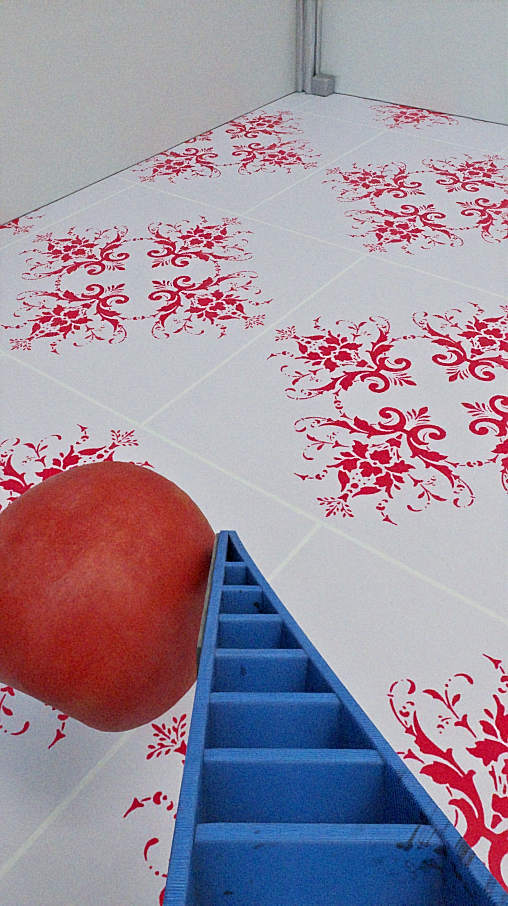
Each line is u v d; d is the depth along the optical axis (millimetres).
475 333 425
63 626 154
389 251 504
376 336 426
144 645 159
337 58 752
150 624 160
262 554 306
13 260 513
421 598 287
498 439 355
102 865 218
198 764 88
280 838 76
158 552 165
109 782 237
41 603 154
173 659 166
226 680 117
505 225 528
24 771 241
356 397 383
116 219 558
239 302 460
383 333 428
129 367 411
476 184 584
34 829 227
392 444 355
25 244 531
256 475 342
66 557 158
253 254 508
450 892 76
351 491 332
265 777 90
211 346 424
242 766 89
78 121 574
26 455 358
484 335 423
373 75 738
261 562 303
